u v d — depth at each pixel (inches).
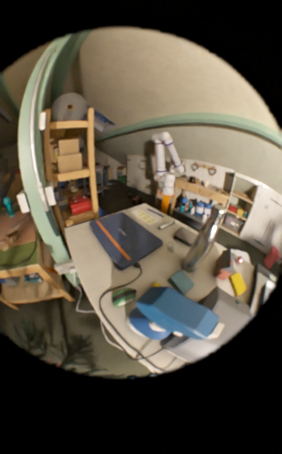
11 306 10.21
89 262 14.16
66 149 22.43
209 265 11.28
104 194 124.23
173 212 84.61
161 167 56.30
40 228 17.64
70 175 23.42
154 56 9.60
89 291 9.90
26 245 15.89
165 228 21.46
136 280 11.54
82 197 33.89
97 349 8.72
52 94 40.46
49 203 16.68
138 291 10.04
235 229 50.22
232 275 7.26
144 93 33.71
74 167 24.66
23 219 23.79
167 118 42.10
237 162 34.67
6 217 23.97
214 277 9.03
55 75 21.18
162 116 45.30
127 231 19.78
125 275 12.33
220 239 48.28
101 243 17.36
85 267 13.27
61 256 22.46
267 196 19.63
